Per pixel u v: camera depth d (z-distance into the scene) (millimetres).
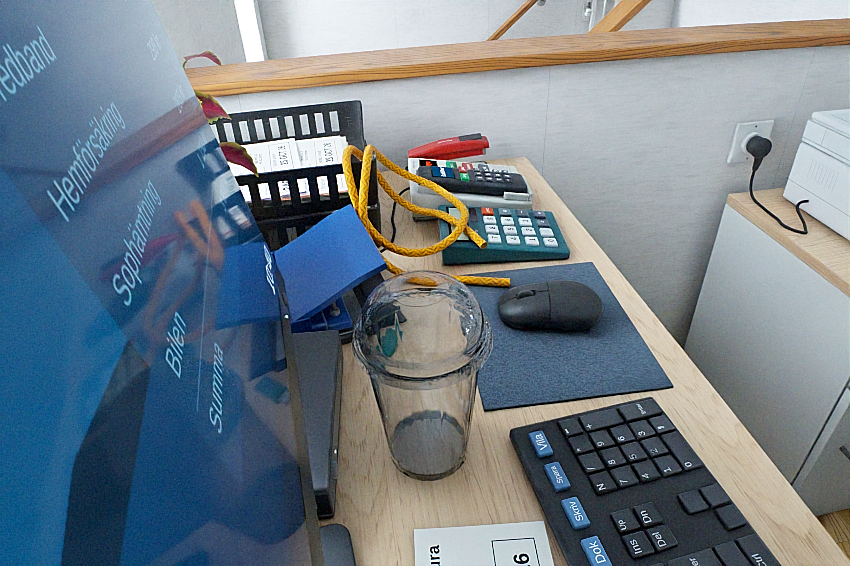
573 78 976
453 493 446
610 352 567
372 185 704
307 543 261
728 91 1037
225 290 282
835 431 937
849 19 1098
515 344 584
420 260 731
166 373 175
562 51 935
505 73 952
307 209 708
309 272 614
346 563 388
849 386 892
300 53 3086
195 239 261
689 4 2152
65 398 118
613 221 1162
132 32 277
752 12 1827
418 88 943
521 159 987
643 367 547
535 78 965
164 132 273
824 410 948
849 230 952
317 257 627
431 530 418
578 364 555
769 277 1047
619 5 2315
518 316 591
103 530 114
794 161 1057
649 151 1082
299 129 898
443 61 912
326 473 418
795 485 1042
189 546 148
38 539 95
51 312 124
